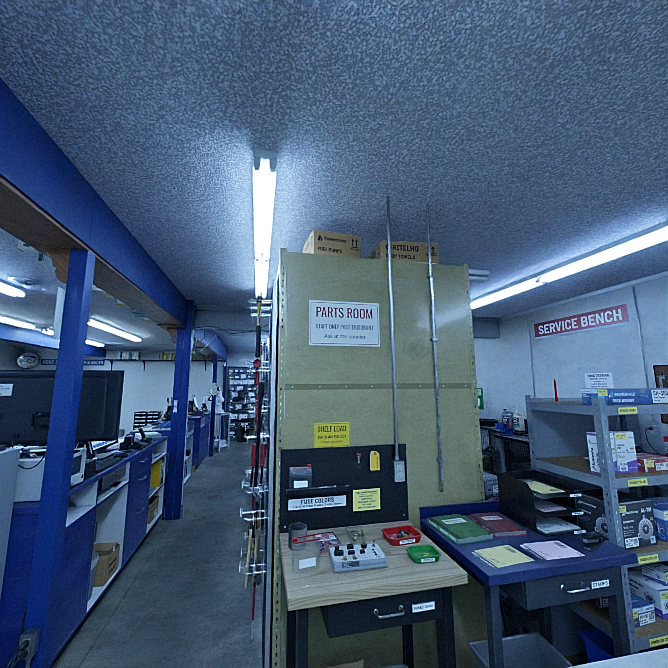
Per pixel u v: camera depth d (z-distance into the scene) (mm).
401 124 1452
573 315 4366
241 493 4942
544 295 4272
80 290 1842
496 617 1283
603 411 1592
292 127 1466
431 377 1949
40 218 1527
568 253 2898
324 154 1639
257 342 1853
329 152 1625
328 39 1093
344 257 1942
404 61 1169
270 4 992
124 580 2747
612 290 3897
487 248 2784
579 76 1229
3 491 1590
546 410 1889
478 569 1305
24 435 1880
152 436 3740
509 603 2008
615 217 2274
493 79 1240
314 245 2131
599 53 1144
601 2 991
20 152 1331
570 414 2091
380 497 1745
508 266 3212
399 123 1446
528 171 1777
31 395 1917
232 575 2812
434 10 1010
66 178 1645
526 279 3526
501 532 1573
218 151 1615
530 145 1584
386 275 1985
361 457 1755
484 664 1500
